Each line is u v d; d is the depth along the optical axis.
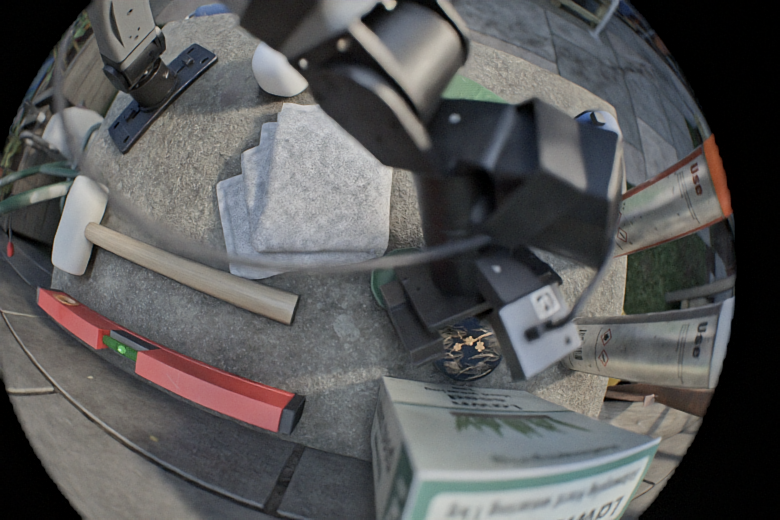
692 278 1.109
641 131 1.227
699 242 1.139
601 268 0.124
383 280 0.336
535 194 0.124
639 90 1.281
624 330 0.226
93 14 0.112
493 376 0.335
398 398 0.242
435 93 0.127
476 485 0.107
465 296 0.227
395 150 0.151
